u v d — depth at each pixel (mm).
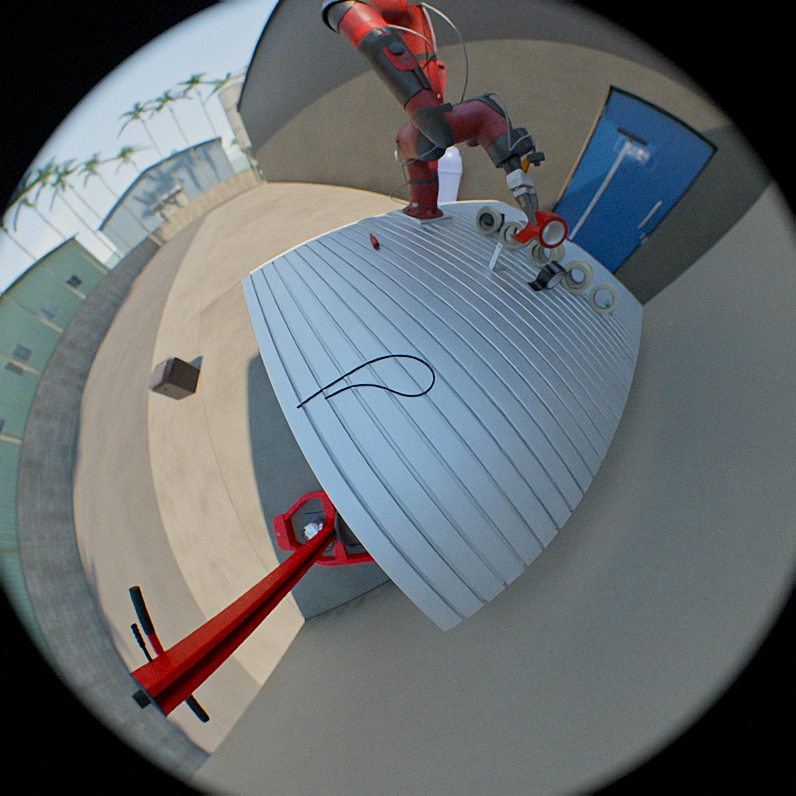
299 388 350
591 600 160
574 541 331
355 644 390
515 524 260
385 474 298
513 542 249
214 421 1083
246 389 1162
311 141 2098
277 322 413
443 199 1613
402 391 344
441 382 349
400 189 2192
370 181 2420
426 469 299
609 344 394
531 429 315
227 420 1085
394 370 358
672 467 189
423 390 346
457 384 347
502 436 313
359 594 744
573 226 998
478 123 125
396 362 377
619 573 156
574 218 931
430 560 248
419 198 521
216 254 2211
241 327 1379
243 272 1747
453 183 1398
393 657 290
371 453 309
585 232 942
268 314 427
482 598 224
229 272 1811
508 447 306
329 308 419
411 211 592
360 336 386
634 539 182
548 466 290
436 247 514
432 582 233
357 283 448
